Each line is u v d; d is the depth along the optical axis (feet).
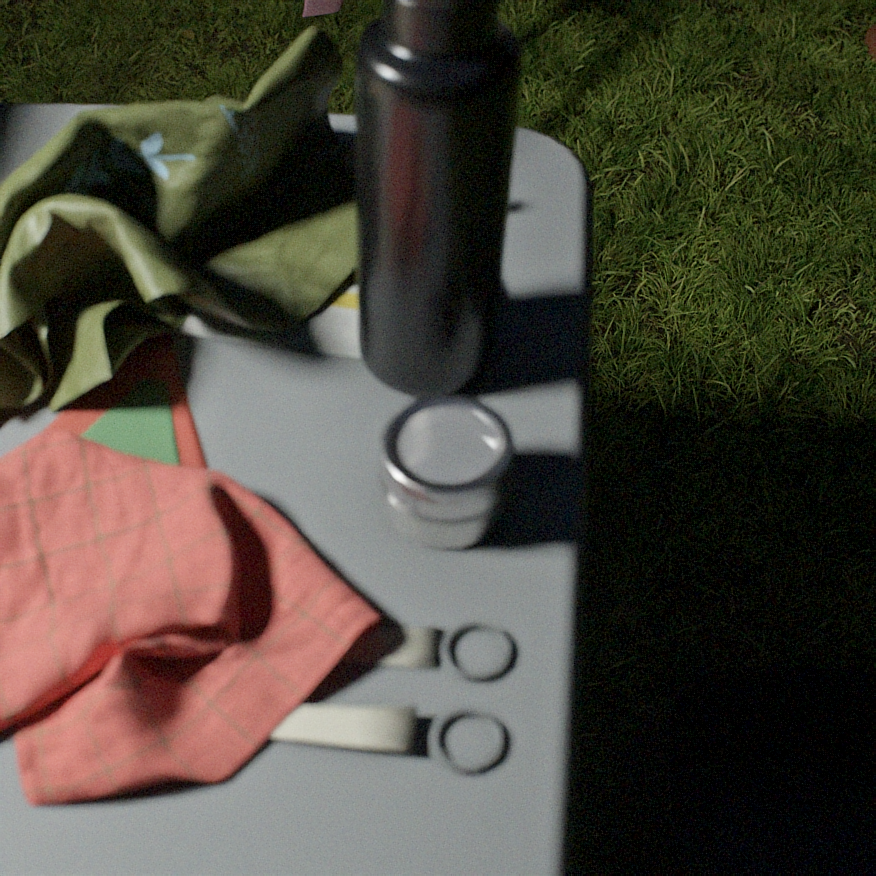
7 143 2.670
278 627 1.824
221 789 1.684
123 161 2.252
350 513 2.000
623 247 6.109
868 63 7.385
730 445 5.233
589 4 7.681
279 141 2.335
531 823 1.654
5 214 2.060
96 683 1.736
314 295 2.298
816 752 4.327
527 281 2.363
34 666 1.725
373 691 1.789
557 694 1.787
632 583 4.840
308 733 1.729
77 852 1.616
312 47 2.318
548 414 2.141
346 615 1.809
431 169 1.774
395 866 1.613
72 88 7.050
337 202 2.455
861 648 4.593
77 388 2.090
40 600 1.865
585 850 4.070
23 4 7.772
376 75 1.702
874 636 4.673
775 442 5.282
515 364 2.219
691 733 4.239
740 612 4.753
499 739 1.725
